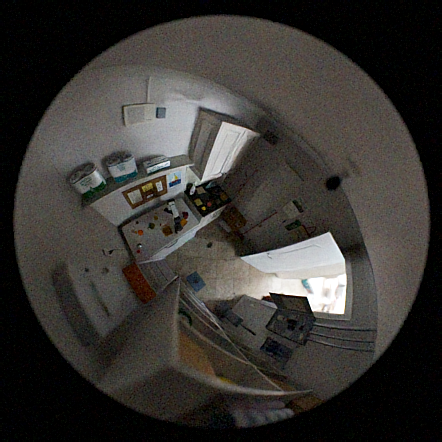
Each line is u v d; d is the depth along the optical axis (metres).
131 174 0.591
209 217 2.059
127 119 0.302
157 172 0.751
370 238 0.303
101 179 0.416
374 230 0.198
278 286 2.543
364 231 0.452
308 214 1.324
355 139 0.074
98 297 0.177
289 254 1.406
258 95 0.328
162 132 0.600
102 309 0.158
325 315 0.532
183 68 0.169
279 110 0.395
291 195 1.410
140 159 0.668
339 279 3.053
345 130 0.085
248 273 2.389
